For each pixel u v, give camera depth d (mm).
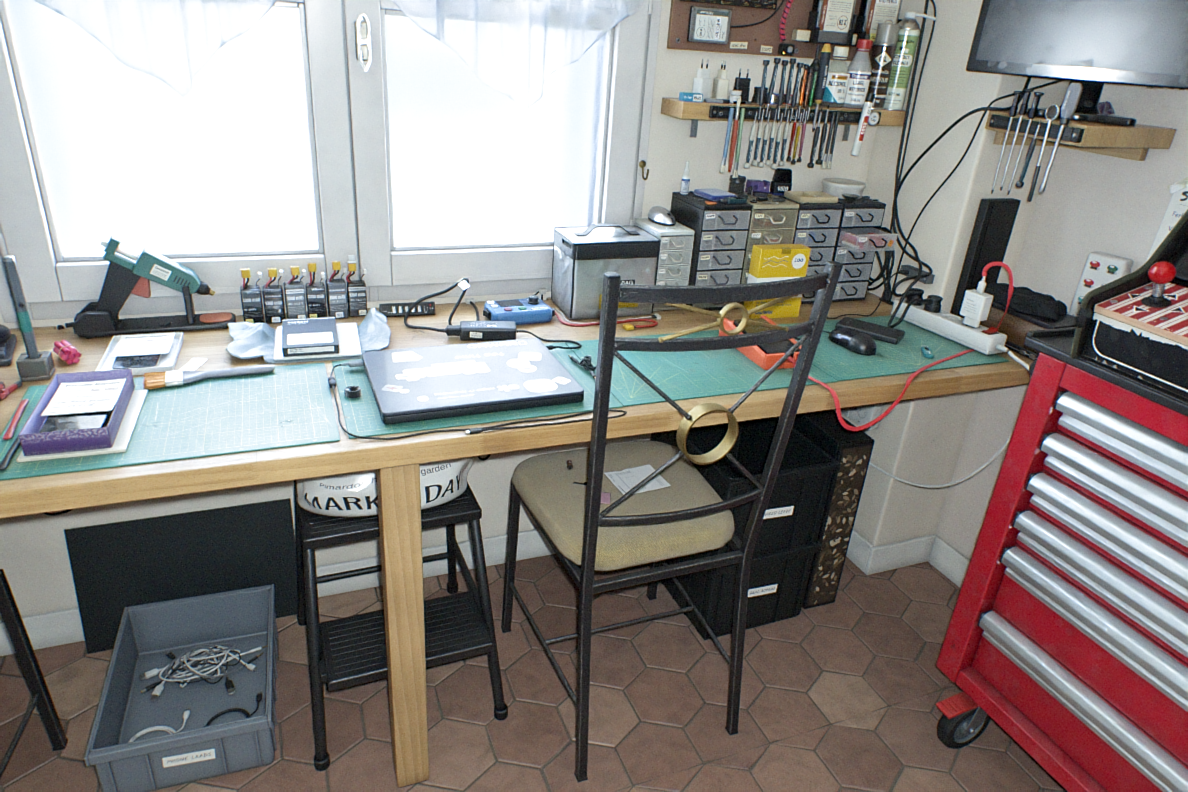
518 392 1291
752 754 1600
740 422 2138
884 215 1990
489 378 1333
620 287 1096
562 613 1947
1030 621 1449
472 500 1582
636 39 1645
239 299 1587
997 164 1742
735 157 1735
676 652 1850
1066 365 1303
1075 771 1379
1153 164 1583
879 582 2147
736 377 1469
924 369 1568
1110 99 1649
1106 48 1489
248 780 1470
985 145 1707
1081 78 1522
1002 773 1599
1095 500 1315
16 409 1171
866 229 1958
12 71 1301
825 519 1896
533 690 1715
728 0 1685
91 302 1468
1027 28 1540
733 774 1553
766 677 1797
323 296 1582
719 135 1835
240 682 1663
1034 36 1539
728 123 1693
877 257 1978
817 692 1766
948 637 1602
